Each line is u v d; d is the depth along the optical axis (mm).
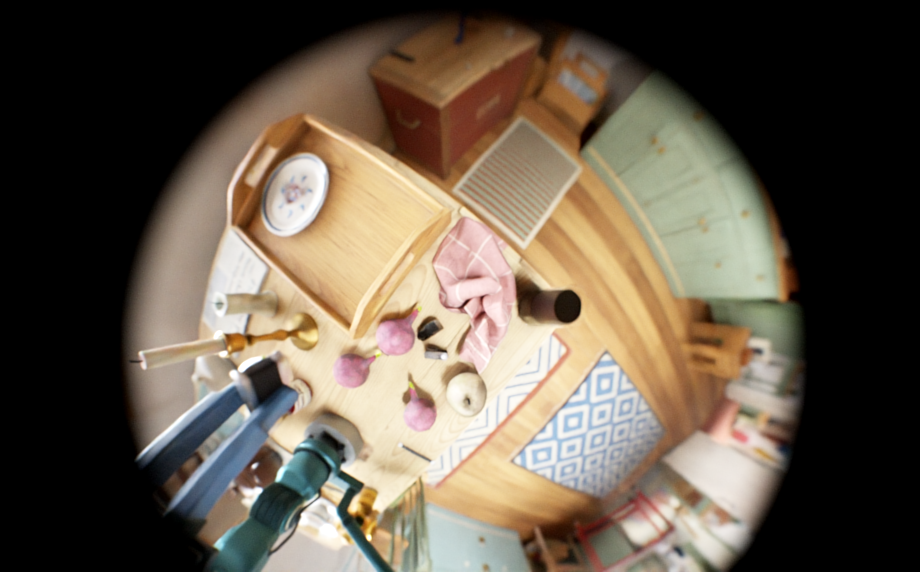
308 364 329
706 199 459
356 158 226
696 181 437
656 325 1160
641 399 1338
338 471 295
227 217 355
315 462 257
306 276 277
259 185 198
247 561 92
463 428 388
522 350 348
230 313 198
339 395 351
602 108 608
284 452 376
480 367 306
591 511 1810
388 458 401
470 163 824
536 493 1555
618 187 815
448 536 1271
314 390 344
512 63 363
